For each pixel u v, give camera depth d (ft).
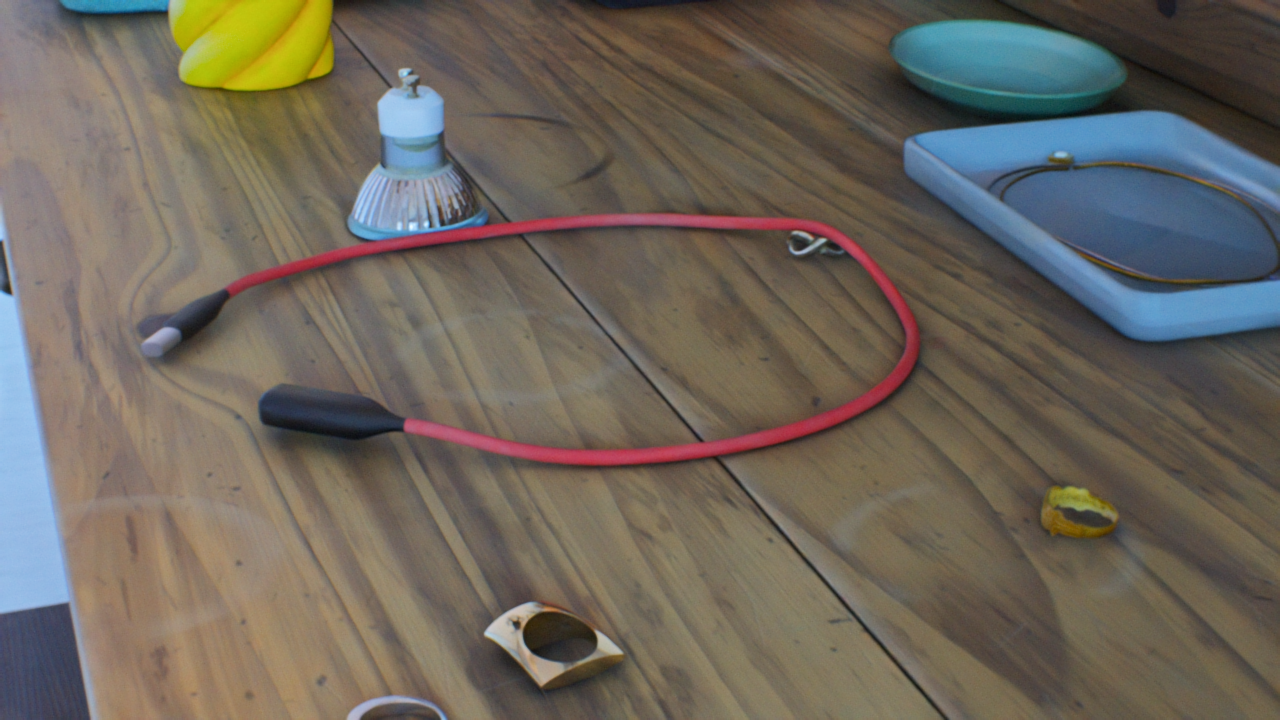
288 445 2.022
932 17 3.541
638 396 2.113
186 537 1.850
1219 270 2.410
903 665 1.630
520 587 1.755
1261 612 1.693
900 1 3.651
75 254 2.535
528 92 3.158
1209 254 2.459
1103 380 2.127
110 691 1.616
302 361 2.213
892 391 2.103
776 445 2.001
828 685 1.605
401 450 2.007
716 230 2.569
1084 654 1.639
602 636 1.641
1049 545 1.805
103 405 2.118
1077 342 2.221
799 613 1.707
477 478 1.948
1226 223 2.558
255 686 1.619
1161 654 1.636
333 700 1.598
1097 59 3.076
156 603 1.742
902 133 2.928
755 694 1.595
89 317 2.342
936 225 2.571
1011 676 1.611
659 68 3.271
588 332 2.273
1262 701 1.571
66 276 2.465
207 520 1.879
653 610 1.716
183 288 2.421
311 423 2.010
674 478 1.940
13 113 3.111
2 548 4.869
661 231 2.570
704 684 1.610
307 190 2.745
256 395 2.134
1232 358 2.173
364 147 2.916
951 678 1.610
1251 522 1.837
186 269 2.479
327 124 3.023
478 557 1.805
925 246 2.502
